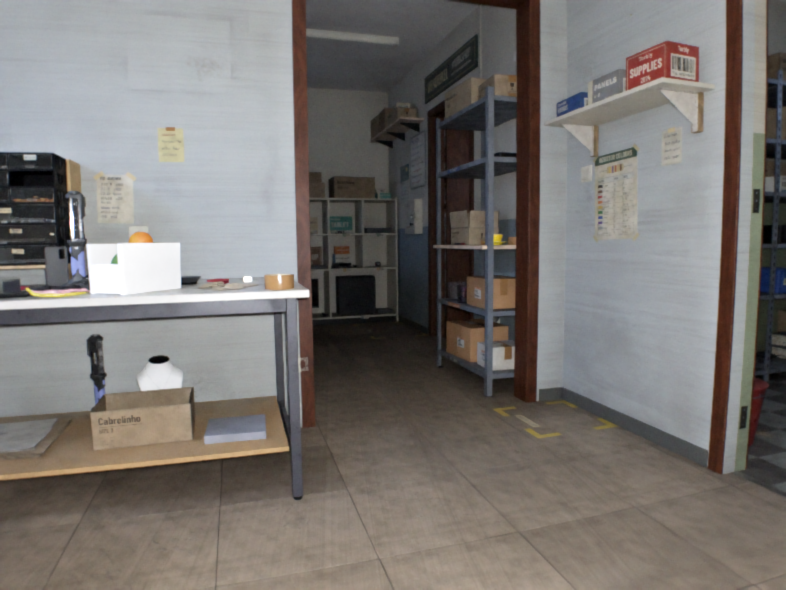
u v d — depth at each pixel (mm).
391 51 4723
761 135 1856
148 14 2197
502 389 3186
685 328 2117
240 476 2020
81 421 2094
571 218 2835
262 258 2436
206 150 2321
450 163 4820
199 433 1969
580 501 1789
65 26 2109
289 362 1776
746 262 1887
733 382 1924
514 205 3417
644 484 1901
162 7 2211
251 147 2375
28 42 2075
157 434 1854
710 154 1961
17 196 1923
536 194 2803
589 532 1592
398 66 5141
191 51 2263
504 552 1501
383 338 4917
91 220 2212
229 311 1711
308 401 2549
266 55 2355
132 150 2233
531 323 2867
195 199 2327
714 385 1974
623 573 1383
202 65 2281
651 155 2255
